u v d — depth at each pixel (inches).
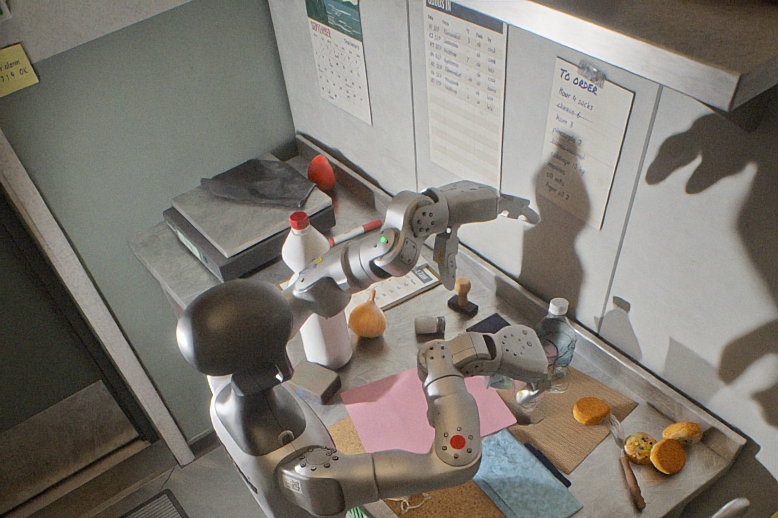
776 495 40.78
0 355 73.55
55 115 53.98
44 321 73.95
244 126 64.12
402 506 41.93
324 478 31.32
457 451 31.54
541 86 37.97
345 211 60.91
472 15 39.08
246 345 28.13
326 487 31.62
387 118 52.40
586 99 35.80
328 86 56.75
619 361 44.51
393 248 31.22
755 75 20.48
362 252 32.23
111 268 65.74
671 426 41.02
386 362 49.48
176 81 57.73
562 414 44.71
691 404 41.67
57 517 87.99
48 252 60.56
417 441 44.83
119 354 72.26
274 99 64.10
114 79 54.78
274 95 63.83
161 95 57.77
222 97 61.01
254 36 59.09
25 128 53.34
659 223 36.57
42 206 57.49
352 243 33.72
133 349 73.71
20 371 76.28
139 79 55.89
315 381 47.46
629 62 22.87
